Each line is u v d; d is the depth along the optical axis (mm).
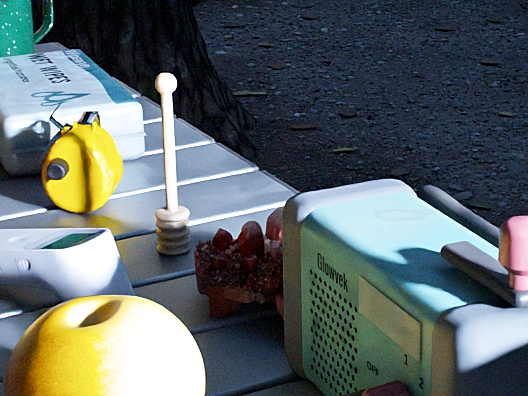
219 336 713
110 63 3062
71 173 867
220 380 668
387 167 3089
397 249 580
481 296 534
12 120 931
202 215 874
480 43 4107
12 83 1008
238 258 729
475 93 3612
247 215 872
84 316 586
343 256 591
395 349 558
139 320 570
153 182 933
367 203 631
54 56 1078
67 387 551
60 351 560
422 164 3101
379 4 4614
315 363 639
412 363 546
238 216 871
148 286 773
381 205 628
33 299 760
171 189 804
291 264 640
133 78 3083
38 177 948
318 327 627
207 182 931
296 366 658
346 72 3840
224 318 732
